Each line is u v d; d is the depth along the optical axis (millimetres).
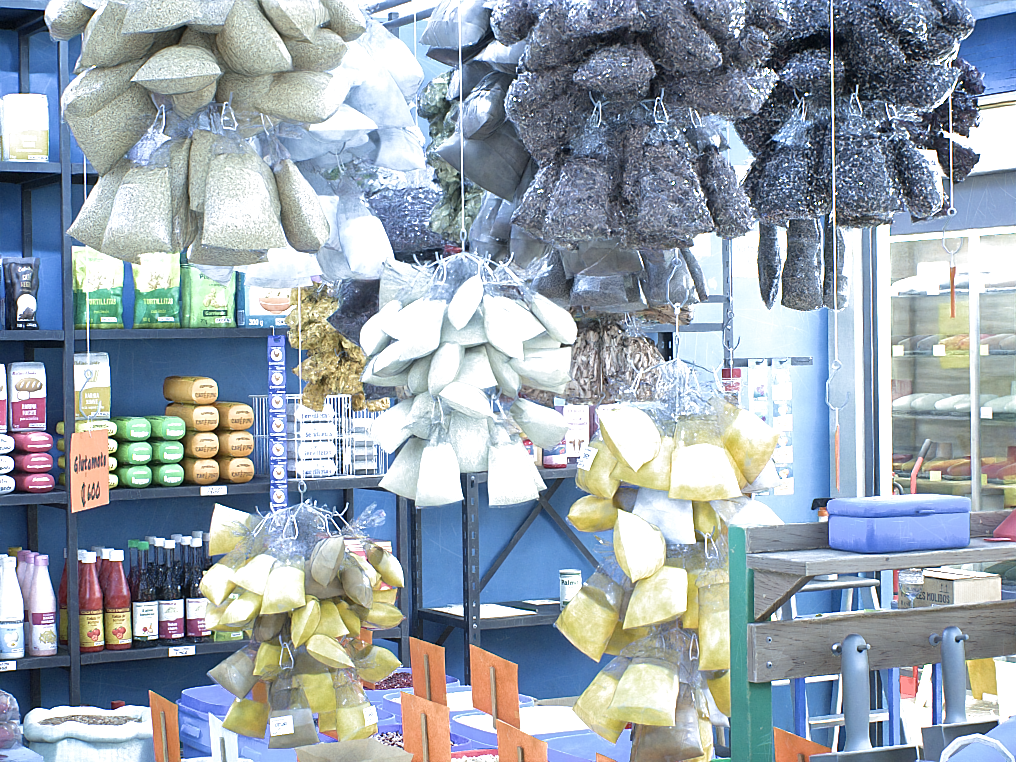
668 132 3097
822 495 7493
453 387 3052
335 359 5765
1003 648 2748
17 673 6152
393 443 3149
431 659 5283
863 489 7390
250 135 2957
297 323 5740
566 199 3013
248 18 2741
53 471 6197
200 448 5995
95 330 5825
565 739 4886
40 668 6183
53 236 6192
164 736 4579
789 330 7421
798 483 7444
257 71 2779
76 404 5900
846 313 7407
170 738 4556
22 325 5750
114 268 5878
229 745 4234
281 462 6060
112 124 2835
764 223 4265
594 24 2943
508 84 3543
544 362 3128
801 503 7451
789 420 6870
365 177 5736
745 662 2587
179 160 2852
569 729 4972
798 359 6926
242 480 6064
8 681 6139
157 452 5956
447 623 6507
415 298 3230
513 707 4939
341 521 6627
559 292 4117
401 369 3143
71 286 5792
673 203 2962
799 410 7444
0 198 6118
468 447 3138
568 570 6655
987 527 2747
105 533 6272
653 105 3093
